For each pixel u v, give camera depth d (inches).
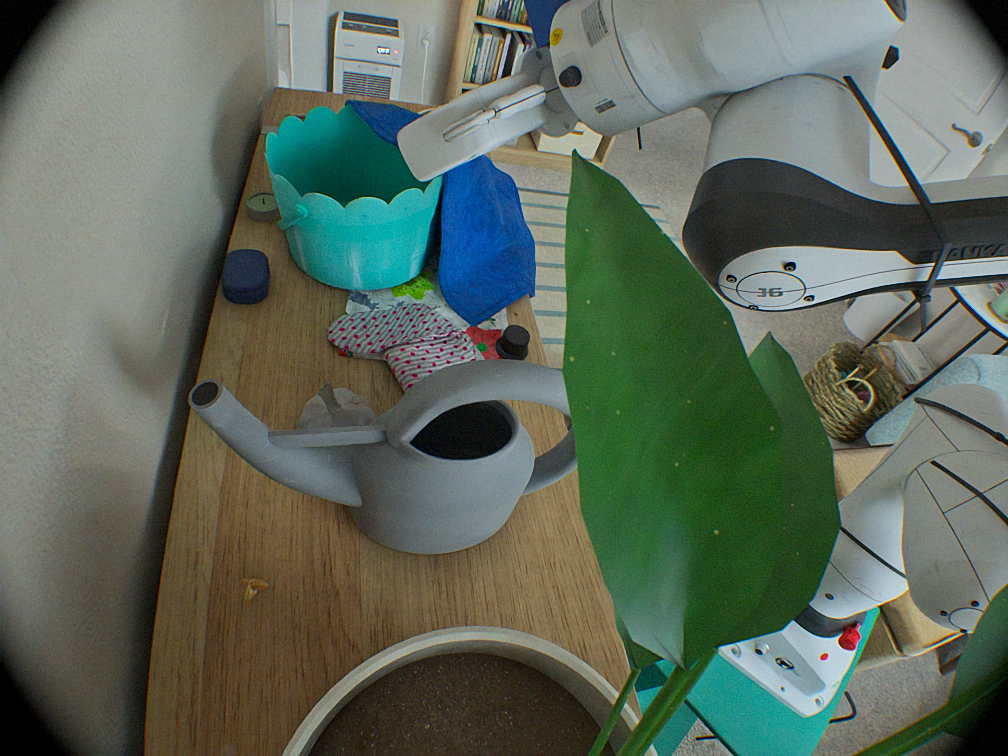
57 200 9.18
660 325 4.38
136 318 13.73
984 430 15.10
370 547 15.63
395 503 13.30
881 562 17.92
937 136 74.96
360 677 8.28
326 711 7.84
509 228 25.18
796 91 10.10
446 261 22.15
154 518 15.02
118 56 11.05
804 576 5.91
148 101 13.39
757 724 22.02
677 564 3.88
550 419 20.41
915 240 8.69
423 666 9.63
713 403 4.16
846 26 8.13
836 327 88.92
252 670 12.75
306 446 12.71
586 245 4.44
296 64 78.19
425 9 79.28
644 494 3.79
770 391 7.51
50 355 9.27
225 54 21.17
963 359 51.06
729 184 9.98
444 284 22.38
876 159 86.70
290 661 13.15
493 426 16.47
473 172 21.88
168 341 16.48
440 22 81.39
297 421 17.58
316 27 74.33
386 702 9.10
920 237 8.61
